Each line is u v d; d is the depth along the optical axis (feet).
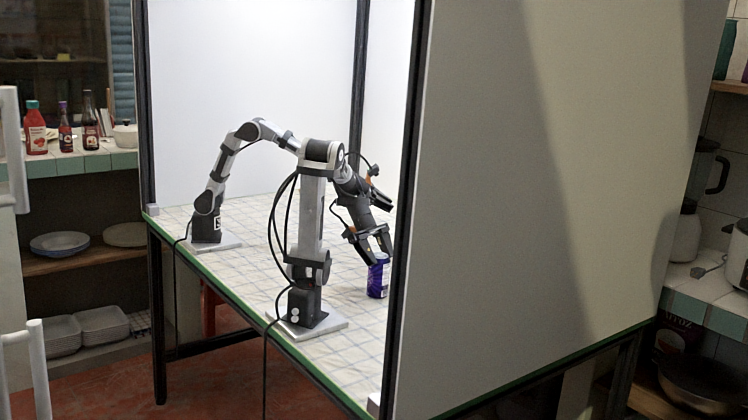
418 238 3.388
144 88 6.775
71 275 8.983
